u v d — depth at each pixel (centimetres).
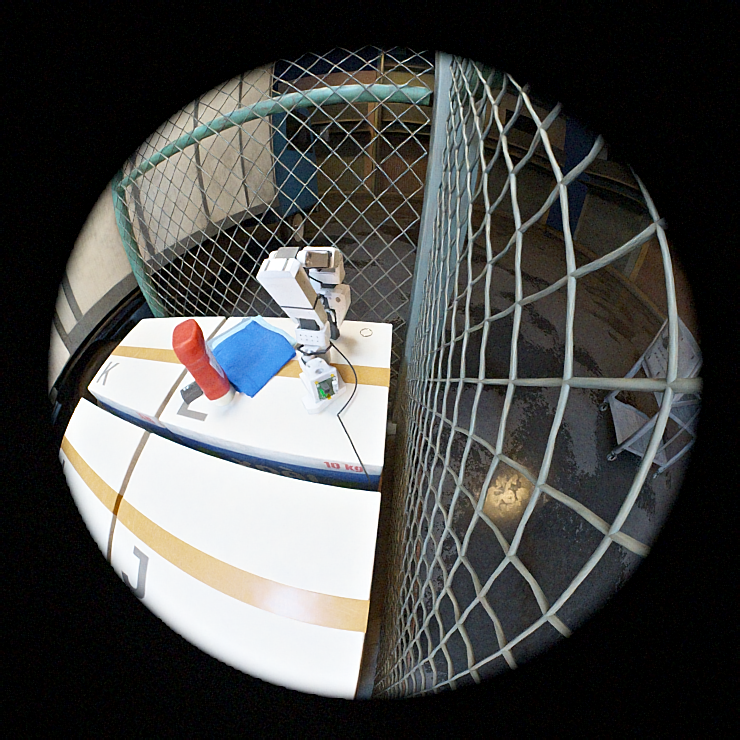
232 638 12.6
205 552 20.9
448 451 23.5
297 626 16.4
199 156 70.9
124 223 39.0
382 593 59.0
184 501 25.3
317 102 25.7
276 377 43.5
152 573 15.2
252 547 23.0
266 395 40.4
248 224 200.1
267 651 12.6
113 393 36.6
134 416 38.3
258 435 34.8
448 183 28.3
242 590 18.5
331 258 33.2
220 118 23.8
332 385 35.4
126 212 37.4
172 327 55.0
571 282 7.4
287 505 27.8
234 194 117.1
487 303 16.9
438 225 37.7
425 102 25.1
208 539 22.4
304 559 23.0
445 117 25.9
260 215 193.3
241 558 21.7
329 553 23.9
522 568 7.7
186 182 73.0
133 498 22.6
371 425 37.5
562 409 7.9
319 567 22.5
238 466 30.8
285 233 235.9
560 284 8.3
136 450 29.2
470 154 31.2
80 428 27.1
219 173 94.2
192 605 14.4
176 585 15.7
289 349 45.2
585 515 5.3
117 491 22.1
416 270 56.6
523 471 10.3
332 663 12.8
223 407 37.9
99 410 32.4
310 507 28.0
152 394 38.1
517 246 11.6
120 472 24.8
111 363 43.6
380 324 56.1
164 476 27.1
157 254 73.8
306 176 230.4
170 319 58.1
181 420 34.9
